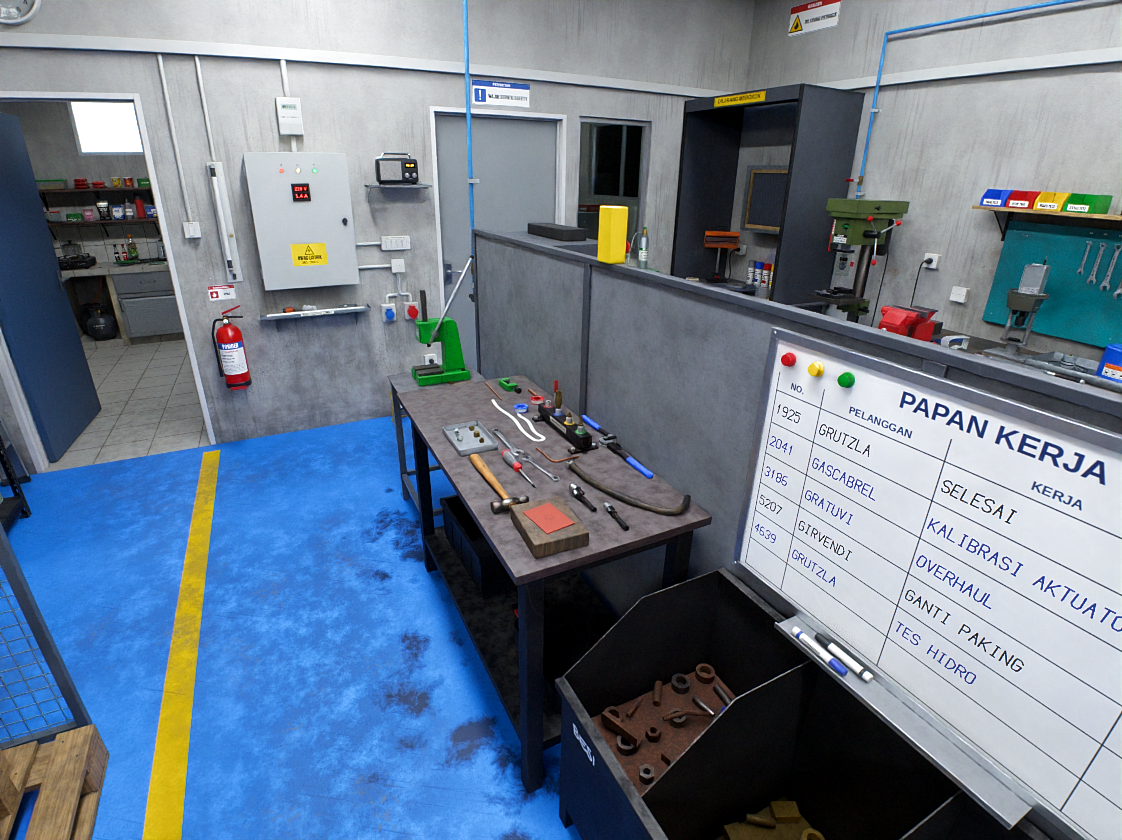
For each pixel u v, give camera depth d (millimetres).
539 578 1263
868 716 1123
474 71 3555
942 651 955
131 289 5600
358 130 3415
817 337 1119
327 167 3256
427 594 2396
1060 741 800
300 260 3367
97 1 2662
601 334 1882
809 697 1248
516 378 2443
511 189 4058
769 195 4271
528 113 3843
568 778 1422
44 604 2255
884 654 1064
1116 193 2596
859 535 1077
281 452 3593
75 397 3764
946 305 3429
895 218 3414
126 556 2571
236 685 1931
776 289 3902
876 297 3843
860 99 3645
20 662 1972
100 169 5564
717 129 4538
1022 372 803
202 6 2862
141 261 5773
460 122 3738
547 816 1550
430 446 1821
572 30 3773
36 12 2561
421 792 1606
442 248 3985
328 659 2055
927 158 3377
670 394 1592
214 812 1525
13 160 3279
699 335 1440
